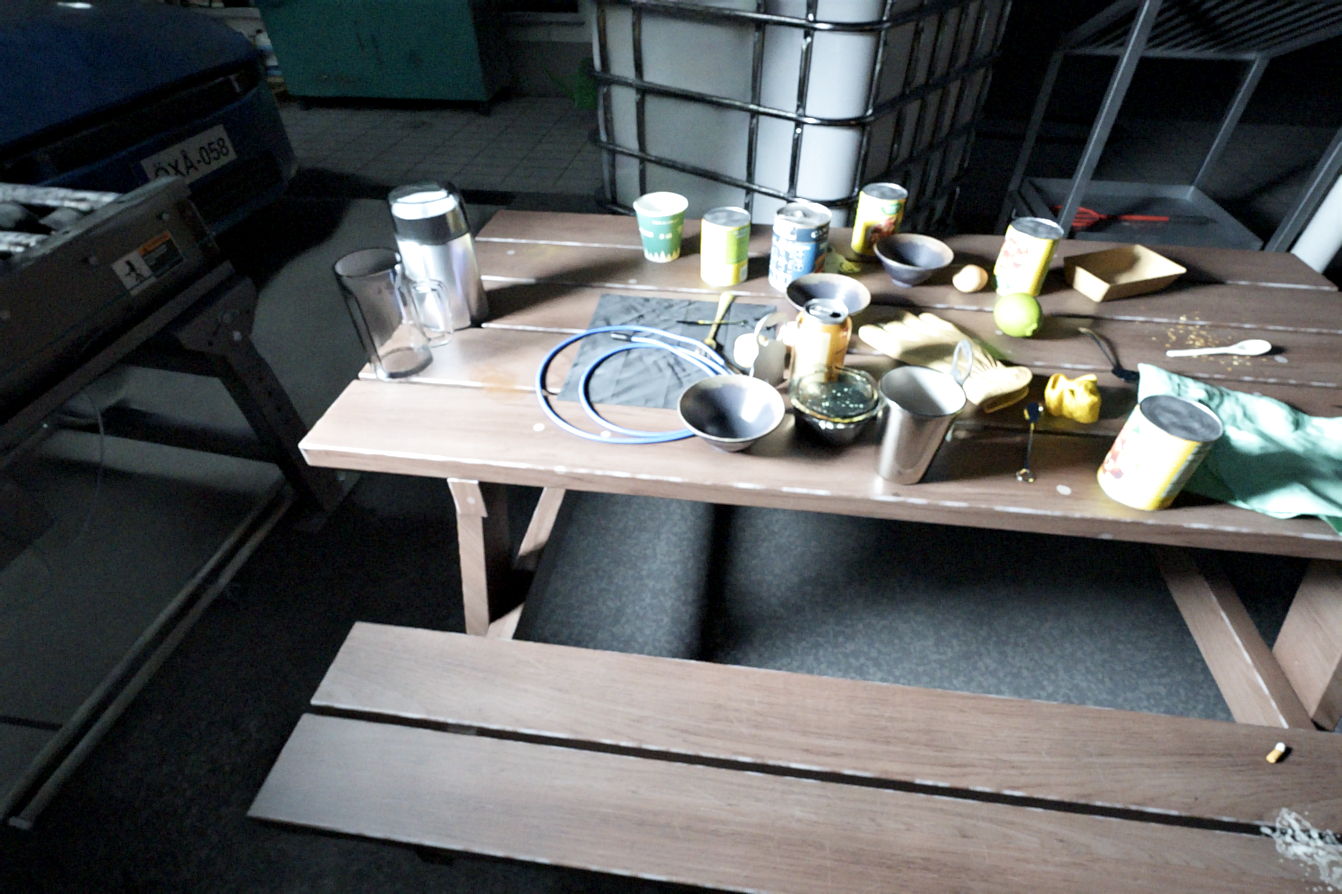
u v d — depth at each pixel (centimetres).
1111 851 71.4
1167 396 68.8
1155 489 68.2
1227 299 104.3
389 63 407.2
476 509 81.9
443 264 90.1
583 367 89.9
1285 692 88.8
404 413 82.6
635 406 83.6
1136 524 69.5
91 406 161.8
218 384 207.3
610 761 78.8
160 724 125.4
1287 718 86.1
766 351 80.8
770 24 160.9
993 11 211.4
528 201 318.8
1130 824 73.5
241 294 129.3
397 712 83.3
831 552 157.0
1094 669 134.1
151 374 211.4
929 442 67.9
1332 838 73.6
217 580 142.9
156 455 182.4
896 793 76.0
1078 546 158.2
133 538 160.0
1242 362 91.1
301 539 159.9
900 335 93.1
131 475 176.5
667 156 207.1
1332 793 75.8
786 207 104.0
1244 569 153.0
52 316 103.7
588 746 82.0
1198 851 71.4
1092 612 144.3
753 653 137.0
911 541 159.5
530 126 409.2
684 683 86.3
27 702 128.5
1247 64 484.1
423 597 147.4
